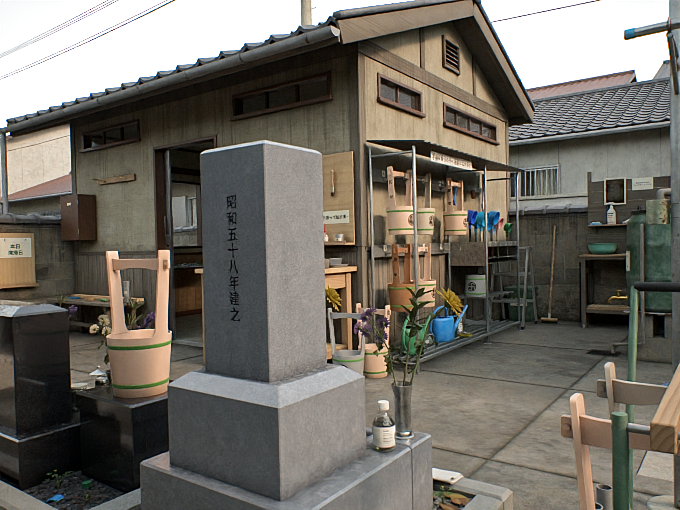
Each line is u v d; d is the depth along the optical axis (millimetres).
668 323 4288
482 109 6317
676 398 775
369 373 4025
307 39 3687
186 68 4518
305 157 1489
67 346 2189
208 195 1485
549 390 3595
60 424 2139
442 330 4850
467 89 6002
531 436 2759
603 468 2356
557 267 6727
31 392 2077
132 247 6078
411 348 4322
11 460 1997
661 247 4257
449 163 4579
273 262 1385
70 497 1892
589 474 887
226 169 1441
